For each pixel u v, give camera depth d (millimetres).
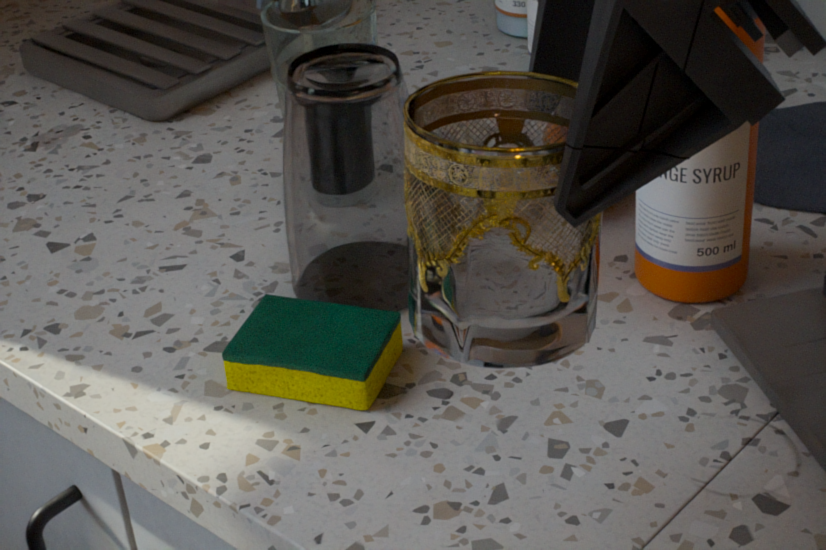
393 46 1091
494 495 653
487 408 707
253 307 799
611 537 625
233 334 778
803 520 625
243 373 725
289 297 763
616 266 808
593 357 737
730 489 645
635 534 625
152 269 841
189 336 779
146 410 726
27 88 1074
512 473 665
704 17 453
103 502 816
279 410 718
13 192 935
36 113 1035
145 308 806
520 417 700
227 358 723
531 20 993
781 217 840
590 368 729
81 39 1121
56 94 1061
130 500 789
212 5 1130
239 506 659
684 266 756
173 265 843
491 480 662
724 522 627
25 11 1208
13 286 836
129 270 842
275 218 882
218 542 737
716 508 635
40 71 1077
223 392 734
